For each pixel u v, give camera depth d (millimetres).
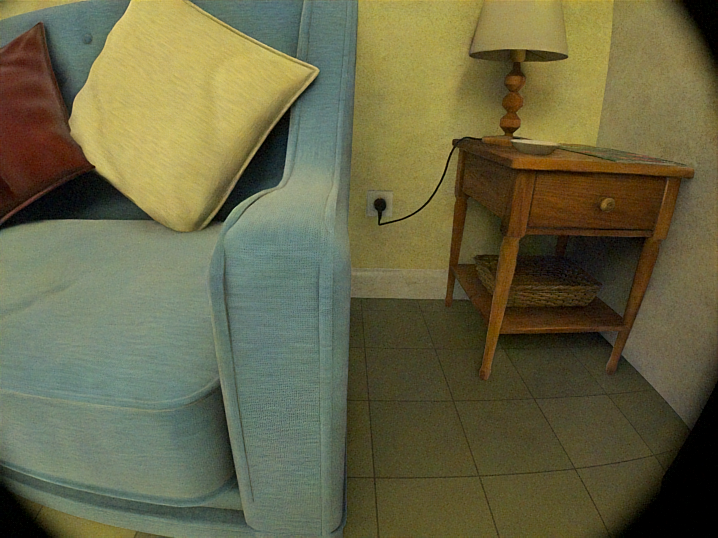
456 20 1002
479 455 684
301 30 696
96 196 816
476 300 968
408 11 999
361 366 947
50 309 402
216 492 361
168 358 344
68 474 344
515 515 559
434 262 1254
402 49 1034
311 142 648
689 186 741
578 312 901
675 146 780
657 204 721
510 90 919
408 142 1122
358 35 1025
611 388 837
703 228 700
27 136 618
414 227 1214
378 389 867
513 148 857
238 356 291
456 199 1116
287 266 263
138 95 606
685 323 740
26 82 651
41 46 716
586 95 1054
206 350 364
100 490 349
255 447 326
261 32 743
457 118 1094
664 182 704
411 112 1093
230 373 294
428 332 1093
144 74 602
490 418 774
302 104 675
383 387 874
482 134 1107
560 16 782
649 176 703
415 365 951
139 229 681
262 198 353
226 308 275
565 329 838
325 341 277
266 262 263
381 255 1251
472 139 1039
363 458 685
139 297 435
